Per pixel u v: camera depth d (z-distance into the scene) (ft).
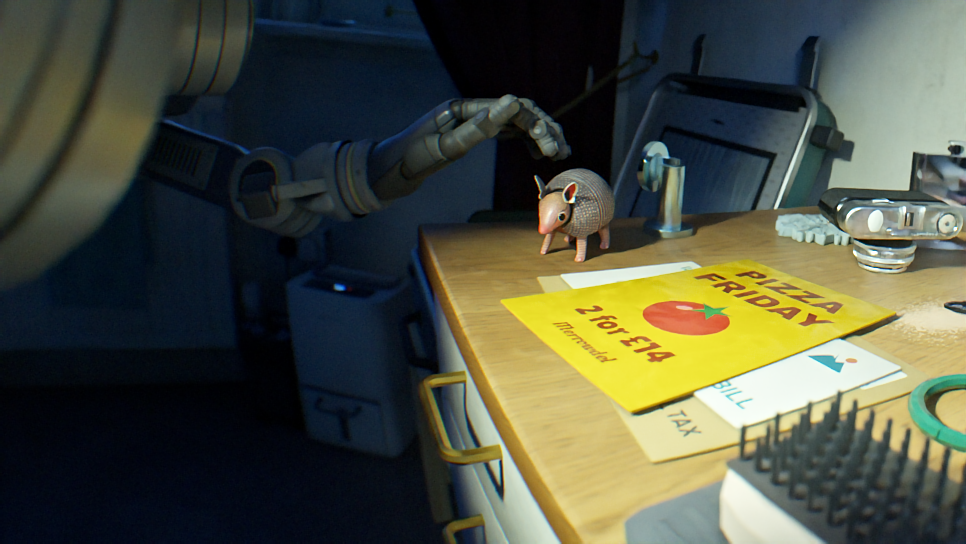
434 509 2.716
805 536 0.469
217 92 0.996
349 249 3.709
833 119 2.988
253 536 1.953
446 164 1.306
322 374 2.971
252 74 3.411
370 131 3.754
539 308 1.049
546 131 1.415
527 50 3.447
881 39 2.807
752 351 1.033
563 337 0.951
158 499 1.788
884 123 2.759
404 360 3.404
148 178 1.023
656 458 0.684
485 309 1.030
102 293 2.151
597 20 3.843
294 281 3.023
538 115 1.470
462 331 0.930
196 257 2.816
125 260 2.316
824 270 1.656
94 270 2.117
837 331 1.178
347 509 2.510
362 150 1.270
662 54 4.273
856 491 0.484
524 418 0.712
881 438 0.586
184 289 2.732
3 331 1.638
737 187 2.978
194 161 1.077
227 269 2.996
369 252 3.756
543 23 3.538
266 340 2.951
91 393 2.163
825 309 1.296
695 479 0.664
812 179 2.802
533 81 3.518
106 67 0.165
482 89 3.319
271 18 3.437
